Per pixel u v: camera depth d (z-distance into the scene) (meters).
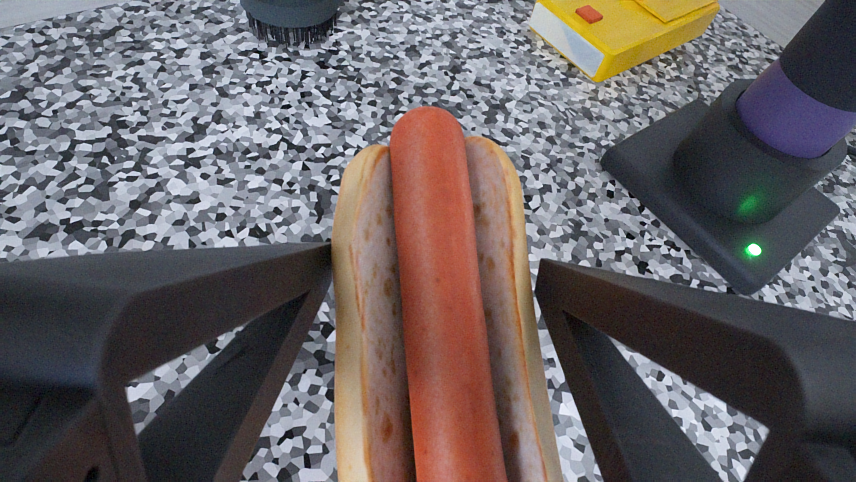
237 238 0.210
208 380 0.086
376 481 0.096
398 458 0.107
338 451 0.102
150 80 0.252
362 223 0.112
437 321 0.102
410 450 0.112
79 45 0.258
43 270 0.054
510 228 0.113
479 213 0.121
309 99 0.262
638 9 0.319
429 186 0.108
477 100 0.282
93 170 0.217
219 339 0.185
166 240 0.204
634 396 0.090
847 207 0.281
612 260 0.234
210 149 0.234
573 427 0.188
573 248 0.235
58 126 0.227
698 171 0.239
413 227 0.108
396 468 0.105
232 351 0.091
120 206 0.210
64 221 0.202
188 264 0.068
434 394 0.099
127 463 0.051
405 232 0.109
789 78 0.199
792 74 0.198
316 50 0.285
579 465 0.180
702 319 0.062
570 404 0.192
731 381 0.056
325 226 0.220
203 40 0.275
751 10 0.377
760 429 0.199
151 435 0.077
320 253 0.111
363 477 0.096
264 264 0.080
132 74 0.252
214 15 0.288
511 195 0.114
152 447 0.075
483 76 0.295
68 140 0.224
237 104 0.252
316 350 0.189
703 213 0.241
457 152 0.113
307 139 0.246
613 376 0.094
